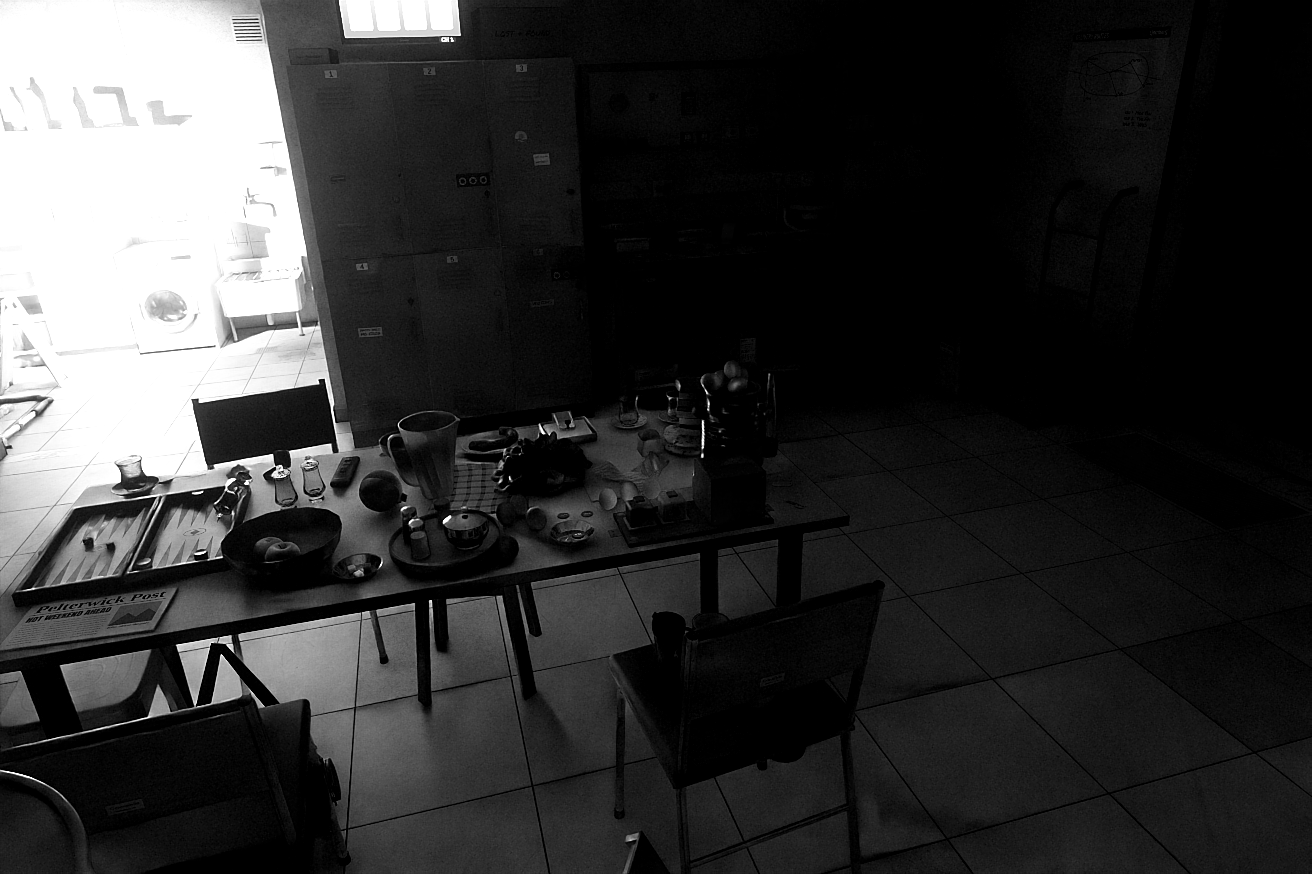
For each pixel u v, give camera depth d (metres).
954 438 4.170
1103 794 2.099
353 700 2.514
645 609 2.900
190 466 4.159
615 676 1.893
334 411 4.617
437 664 2.659
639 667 1.865
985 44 4.890
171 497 2.090
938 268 5.337
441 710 2.461
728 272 4.333
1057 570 3.041
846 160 4.915
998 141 4.892
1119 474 3.741
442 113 3.823
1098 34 4.101
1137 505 3.472
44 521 3.661
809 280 5.124
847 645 1.572
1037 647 2.639
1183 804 2.061
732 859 1.957
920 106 4.920
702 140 4.470
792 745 1.677
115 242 5.825
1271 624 2.709
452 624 2.855
